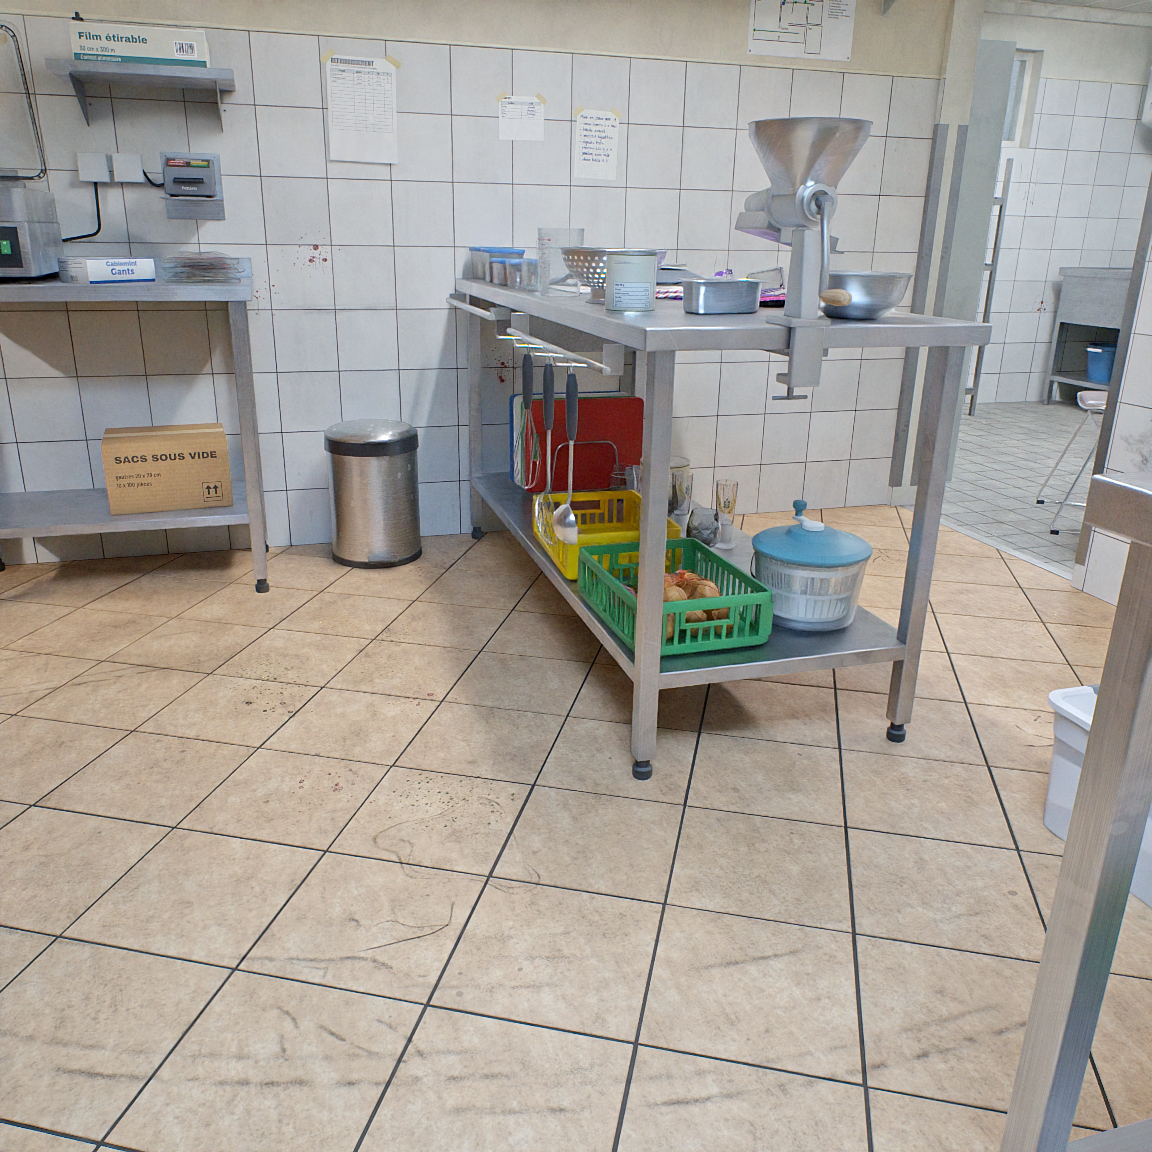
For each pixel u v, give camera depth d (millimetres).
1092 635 2746
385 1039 1335
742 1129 1209
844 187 3565
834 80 3427
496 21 3062
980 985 1450
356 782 1954
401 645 2603
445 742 2113
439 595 2964
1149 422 2802
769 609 2019
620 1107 1239
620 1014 1385
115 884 1640
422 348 3317
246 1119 1211
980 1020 1385
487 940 1525
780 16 3302
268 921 1558
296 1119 1213
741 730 2186
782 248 3572
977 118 3942
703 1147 1185
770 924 1571
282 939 1519
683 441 3706
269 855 1722
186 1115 1215
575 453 3188
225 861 1704
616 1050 1323
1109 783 787
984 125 3960
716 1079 1280
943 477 1949
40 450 3079
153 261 2735
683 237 3453
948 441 1925
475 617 2800
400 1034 1343
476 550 3389
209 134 2934
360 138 3051
